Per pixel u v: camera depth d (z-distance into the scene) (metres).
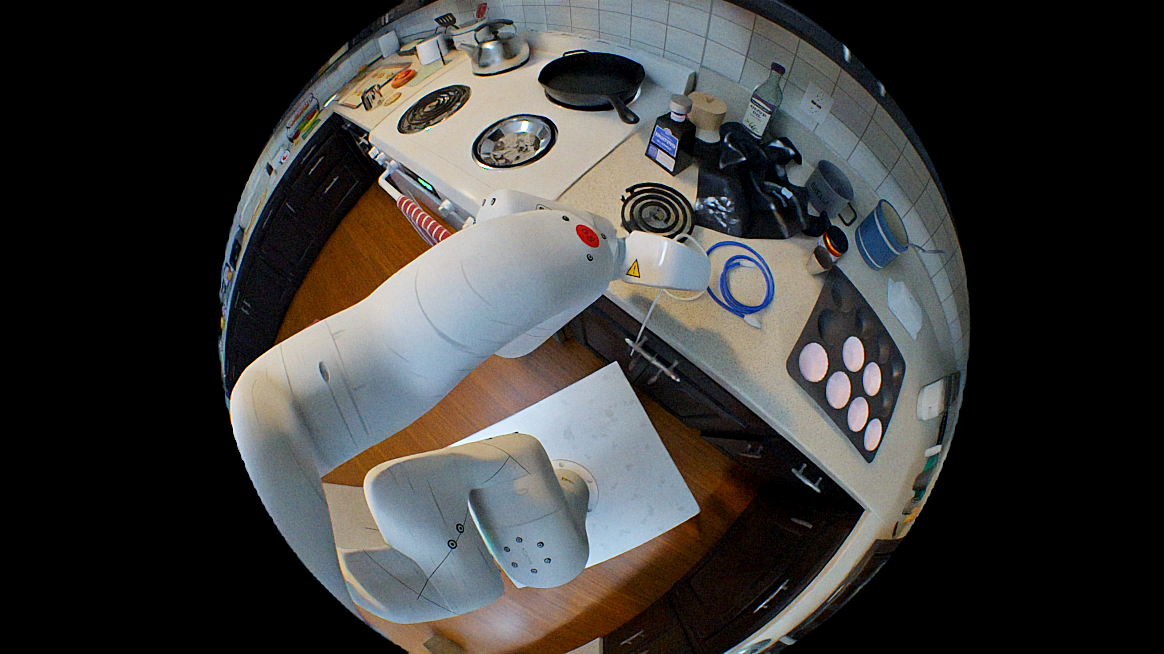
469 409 1.411
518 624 1.090
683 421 1.217
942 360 0.500
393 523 0.179
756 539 0.886
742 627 0.460
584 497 0.447
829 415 0.470
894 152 0.346
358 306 0.168
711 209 0.597
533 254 0.197
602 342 1.043
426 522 0.190
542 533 0.260
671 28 0.546
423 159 0.666
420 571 0.165
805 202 0.544
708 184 0.577
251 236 0.783
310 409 0.114
